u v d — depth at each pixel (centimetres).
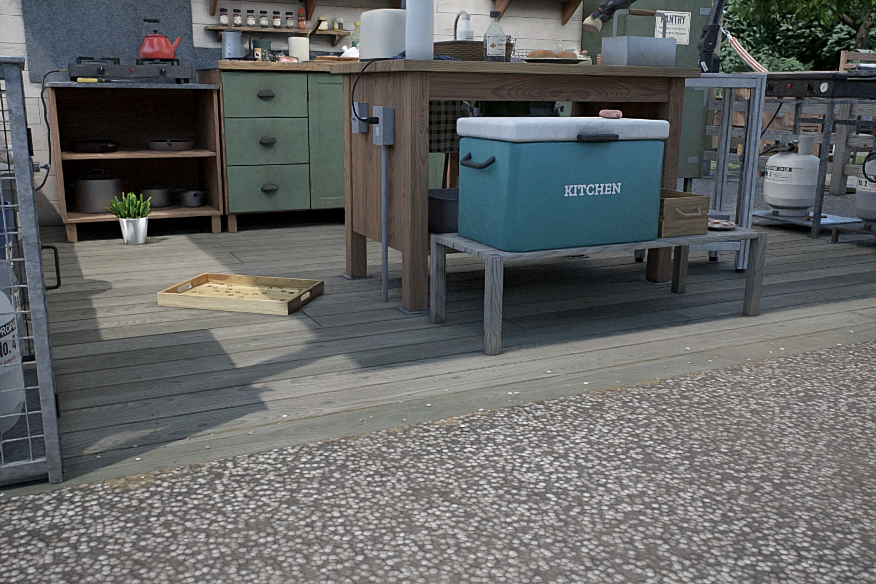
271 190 446.2
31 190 147.9
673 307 299.6
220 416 195.0
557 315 287.0
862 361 241.9
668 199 266.2
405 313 286.5
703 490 161.9
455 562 136.1
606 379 223.6
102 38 447.9
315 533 144.5
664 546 141.7
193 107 476.6
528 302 304.3
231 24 477.1
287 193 450.5
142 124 466.3
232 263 365.7
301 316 281.8
